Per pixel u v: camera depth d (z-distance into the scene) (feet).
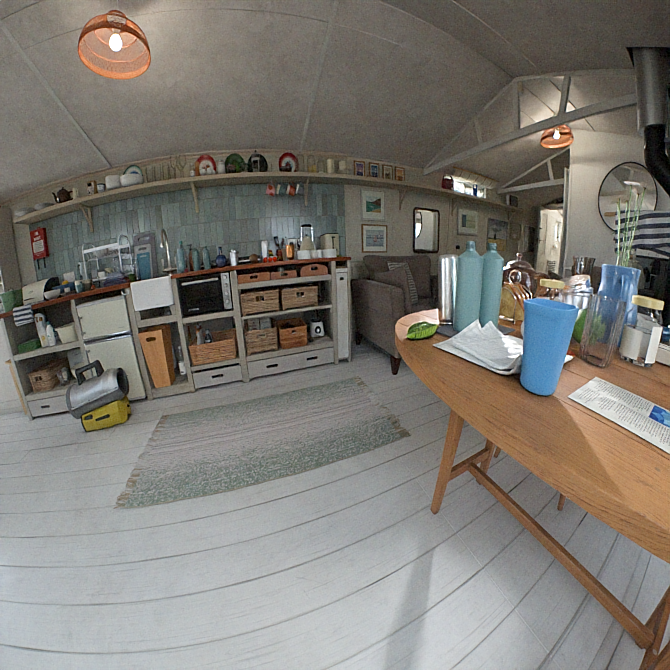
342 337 7.904
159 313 7.371
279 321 8.375
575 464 0.520
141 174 6.168
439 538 2.726
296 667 1.691
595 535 2.101
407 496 3.382
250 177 6.941
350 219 8.959
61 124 3.718
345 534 2.938
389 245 9.756
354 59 4.726
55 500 2.885
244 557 2.660
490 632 1.703
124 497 3.237
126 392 5.363
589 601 1.545
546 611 1.668
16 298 4.301
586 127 5.440
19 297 4.435
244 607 2.147
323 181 8.082
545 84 4.416
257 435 4.860
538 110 5.775
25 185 4.502
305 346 7.541
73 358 6.005
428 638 1.803
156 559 2.486
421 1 3.254
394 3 3.465
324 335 8.460
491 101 5.742
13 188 4.293
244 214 7.674
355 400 5.930
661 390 0.679
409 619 1.987
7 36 1.539
